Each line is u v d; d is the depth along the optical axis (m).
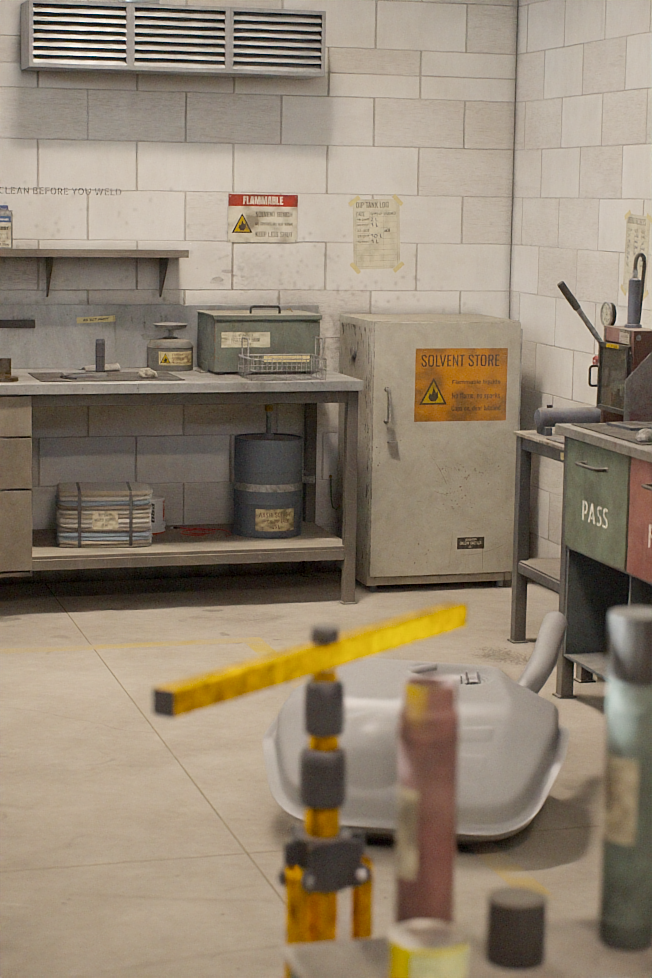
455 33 8.476
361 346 8.203
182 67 7.921
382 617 7.747
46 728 6.062
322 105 8.359
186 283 8.306
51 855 4.900
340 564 8.574
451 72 8.495
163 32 7.883
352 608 7.907
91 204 8.150
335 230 8.452
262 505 8.083
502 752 4.985
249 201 8.325
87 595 8.073
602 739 6.043
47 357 8.151
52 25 7.771
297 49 8.062
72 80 8.057
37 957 4.243
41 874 4.762
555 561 7.292
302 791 2.517
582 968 2.139
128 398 7.630
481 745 5.002
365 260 8.502
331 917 2.540
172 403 7.680
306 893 2.499
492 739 5.011
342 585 8.002
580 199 7.954
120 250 7.993
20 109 8.017
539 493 8.446
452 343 8.138
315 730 2.498
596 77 7.773
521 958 2.127
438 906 2.049
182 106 8.197
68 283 8.170
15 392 7.472
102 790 5.442
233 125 8.267
